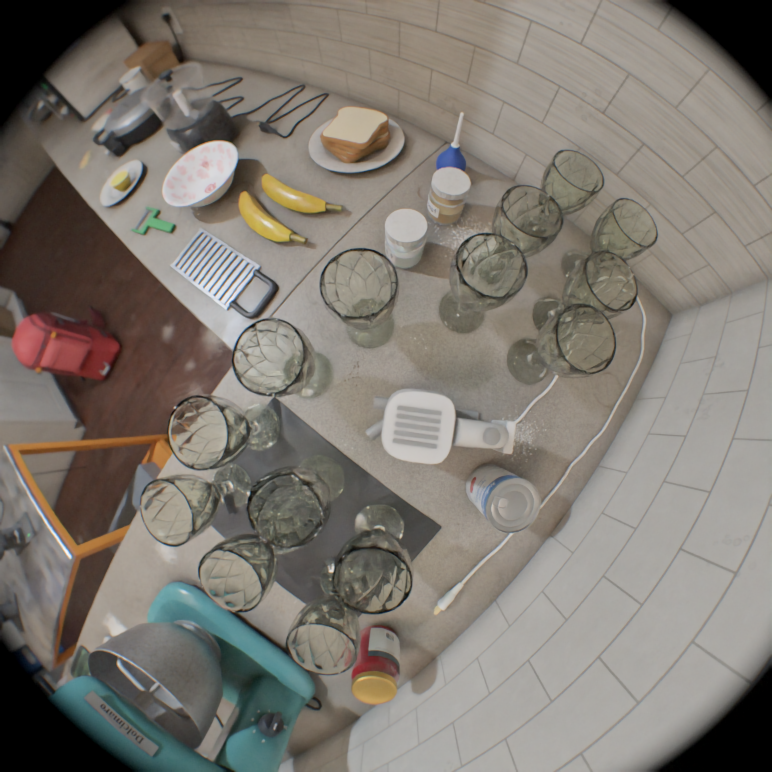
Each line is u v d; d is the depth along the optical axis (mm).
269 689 343
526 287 479
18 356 790
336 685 402
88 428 1350
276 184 462
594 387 462
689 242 336
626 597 236
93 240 1489
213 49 508
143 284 1444
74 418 1249
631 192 352
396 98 471
